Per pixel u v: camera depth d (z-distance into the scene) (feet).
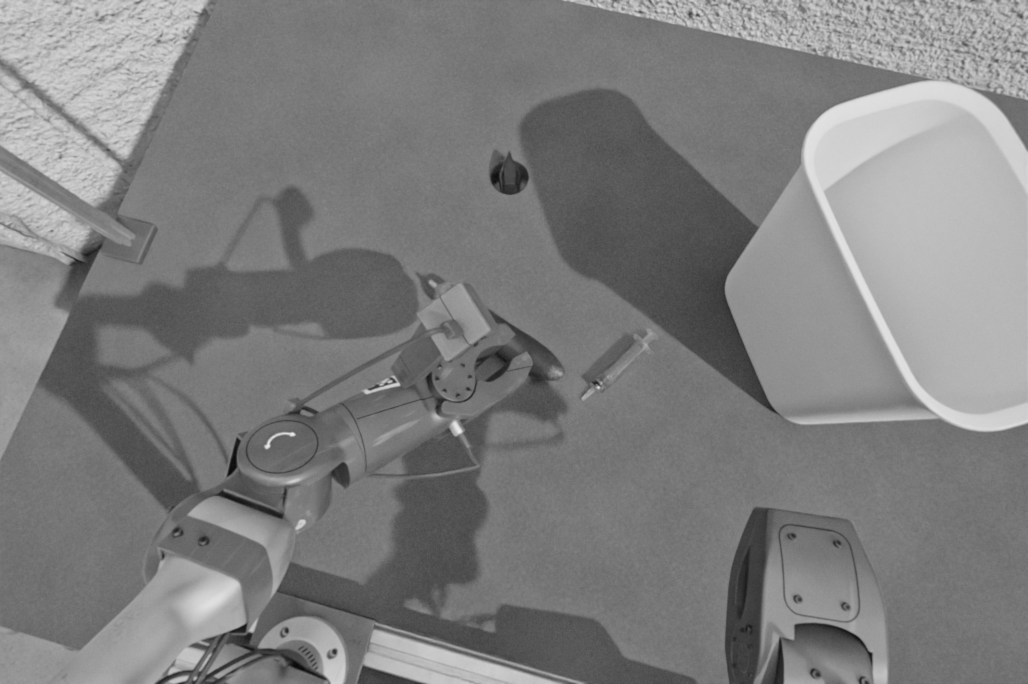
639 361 2.550
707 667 2.243
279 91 2.897
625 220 2.721
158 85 4.748
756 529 1.329
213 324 2.591
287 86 2.905
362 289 2.633
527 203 2.743
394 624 2.281
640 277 2.649
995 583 2.321
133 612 1.008
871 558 2.344
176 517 1.167
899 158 1.946
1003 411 1.473
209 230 2.706
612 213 2.730
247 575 1.113
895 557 2.345
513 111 2.869
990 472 2.430
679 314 2.604
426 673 2.118
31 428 2.474
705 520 2.381
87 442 2.459
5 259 5.761
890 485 2.417
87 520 2.379
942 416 1.448
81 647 2.259
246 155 2.806
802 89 2.903
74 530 2.369
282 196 2.751
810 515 1.302
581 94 2.894
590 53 2.956
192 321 2.594
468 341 1.310
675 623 2.283
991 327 1.840
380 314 2.603
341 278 2.647
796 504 2.397
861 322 1.632
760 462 2.440
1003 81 4.551
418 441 1.593
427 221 2.719
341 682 2.064
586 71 2.928
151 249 2.682
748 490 2.411
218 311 2.606
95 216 2.435
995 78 4.541
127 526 2.373
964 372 1.945
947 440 2.464
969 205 1.804
